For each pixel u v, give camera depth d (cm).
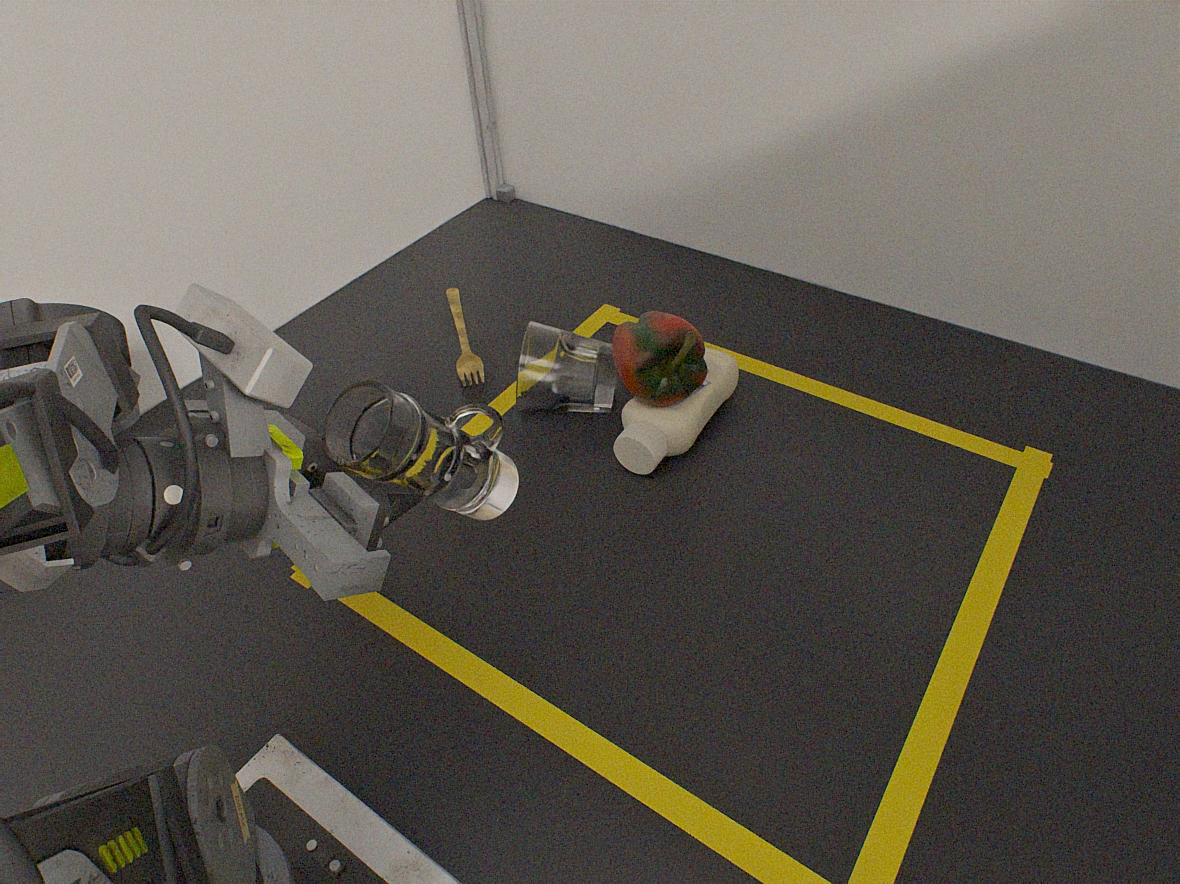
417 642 57.8
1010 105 67.6
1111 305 72.4
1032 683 52.9
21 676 57.5
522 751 51.4
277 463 40.8
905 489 66.1
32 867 12.3
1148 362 73.5
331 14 80.0
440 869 45.2
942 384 75.5
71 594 62.8
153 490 37.1
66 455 28.7
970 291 79.3
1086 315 74.2
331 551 38.3
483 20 94.2
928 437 70.4
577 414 75.2
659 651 56.2
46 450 27.8
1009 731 50.6
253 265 83.1
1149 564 59.4
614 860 46.3
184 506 34.0
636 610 58.8
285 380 36.7
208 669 57.1
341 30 81.6
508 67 96.2
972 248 76.7
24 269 65.5
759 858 46.0
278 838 45.4
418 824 48.4
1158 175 64.4
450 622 58.9
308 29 78.6
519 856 46.8
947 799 47.8
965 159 72.3
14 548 28.5
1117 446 68.4
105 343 35.2
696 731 51.8
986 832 46.3
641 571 61.4
